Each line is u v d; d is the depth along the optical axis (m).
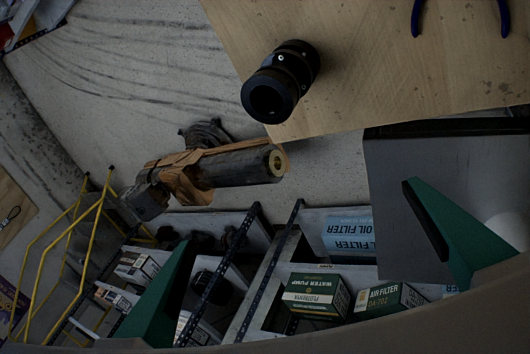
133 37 1.493
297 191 1.804
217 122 1.633
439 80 0.279
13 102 2.269
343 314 1.306
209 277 1.801
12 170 2.239
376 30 0.274
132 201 1.537
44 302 2.212
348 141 1.433
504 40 0.221
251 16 0.315
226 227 2.139
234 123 1.640
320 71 0.329
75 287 2.124
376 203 0.473
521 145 0.306
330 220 1.629
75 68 1.843
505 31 0.209
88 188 2.894
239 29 0.331
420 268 0.536
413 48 0.270
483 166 0.350
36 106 2.416
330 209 1.645
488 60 0.241
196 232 2.388
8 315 1.992
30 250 2.293
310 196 1.789
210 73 1.477
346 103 0.343
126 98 1.843
